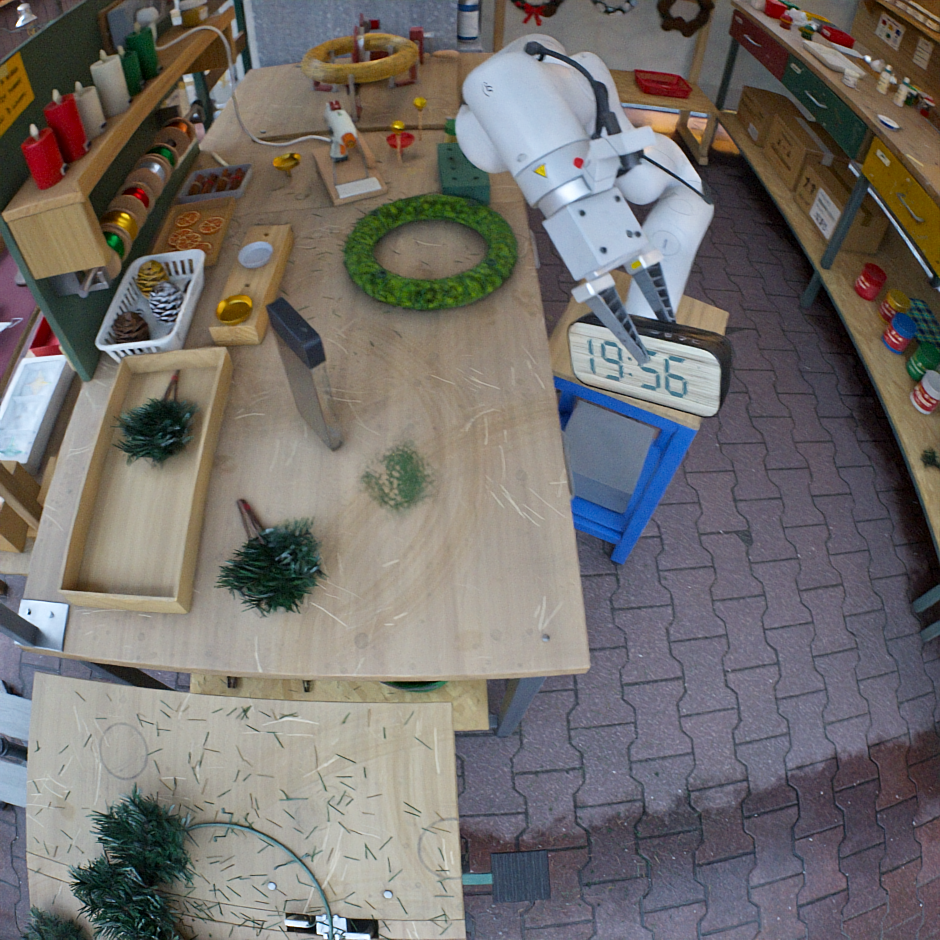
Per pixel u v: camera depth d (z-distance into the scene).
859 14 2.111
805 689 1.449
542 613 0.735
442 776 0.626
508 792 1.313
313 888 0.542
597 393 1.141
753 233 2.482
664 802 1.299
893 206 1.502
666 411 1.100
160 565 0.730
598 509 1.549
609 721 1.411
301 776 0.614
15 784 1.085
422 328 0.968
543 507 0.811
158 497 0.783
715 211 2.546
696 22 2.291
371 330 0.963
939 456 1.614
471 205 1.069
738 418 1.917
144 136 0.978
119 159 0.898
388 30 1.562
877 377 1.770
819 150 2.153
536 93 0.446
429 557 0.767
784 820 1.256
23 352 1.970
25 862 1.035
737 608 1.575
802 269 2.377
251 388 0.894
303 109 1.363
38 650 0.656
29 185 0.616
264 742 0.631
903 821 1.215
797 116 2.424
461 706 1.249
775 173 2.417
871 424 1.942
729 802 1.293
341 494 0.808
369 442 0.852
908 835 1.189
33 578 0.706
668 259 0.972
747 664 1.490
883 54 2.053
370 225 1.035
